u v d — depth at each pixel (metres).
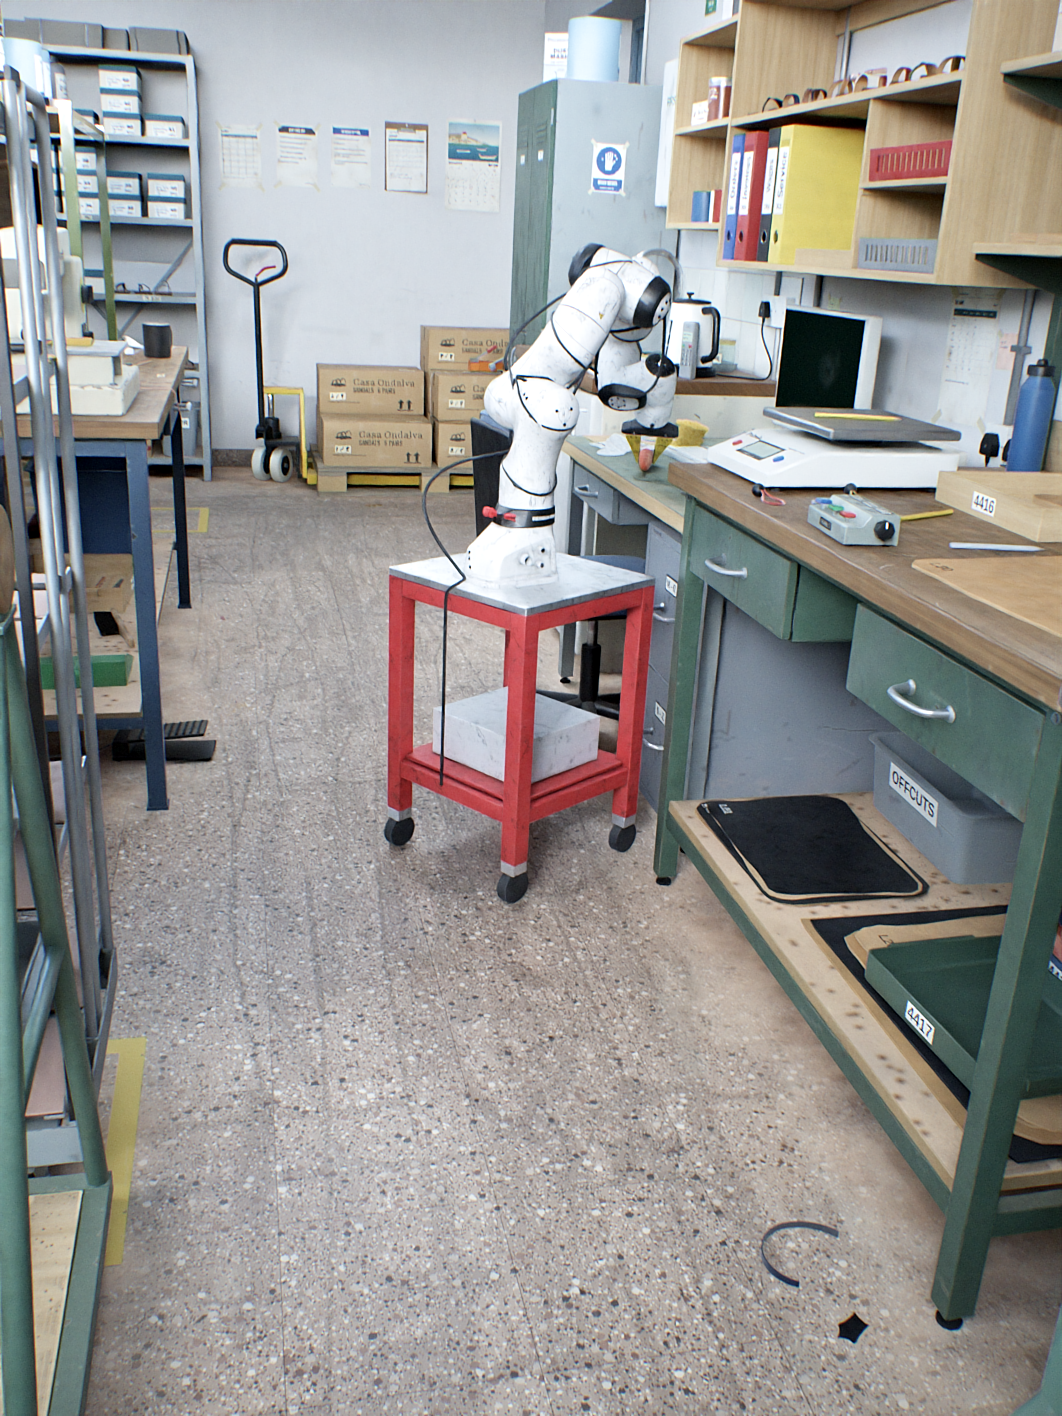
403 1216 1.762
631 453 3.459
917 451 2.253
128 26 6.327
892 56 3.201
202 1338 1.553
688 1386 1.522
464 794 2.620
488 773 2.661
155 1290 1.619
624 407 2.959
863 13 3.307
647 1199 1.817
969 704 1.513
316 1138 1.905
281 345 7.009
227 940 2.420
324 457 6.497
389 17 6.560
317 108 6.636
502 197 6.985
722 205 3.568
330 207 6.816
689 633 2.514
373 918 2.524
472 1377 1.519
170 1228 1.720
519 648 2.410
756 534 2.134
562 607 2.458
